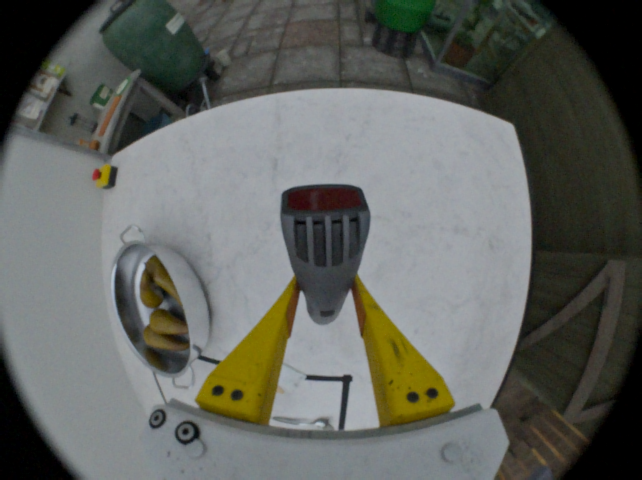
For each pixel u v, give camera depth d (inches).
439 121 11.27
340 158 12.20
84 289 12.28
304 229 4.20
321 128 12.22
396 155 11.81
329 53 45.14
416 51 41.75
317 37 44.98
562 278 17.01
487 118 10.64
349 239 4.36
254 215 12.91
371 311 3.82
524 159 10.45
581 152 10.82
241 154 12.85
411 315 12.14
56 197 7.65
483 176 11.11
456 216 11.55
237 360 2.50
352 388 12.75
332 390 12.91
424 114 11.38
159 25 13.93
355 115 11.94
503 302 11.26
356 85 45.08
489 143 10.82
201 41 49.75
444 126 11.25
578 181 13.70
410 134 11.61
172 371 10.94
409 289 12.10
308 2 43.73
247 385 2.07
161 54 21.69
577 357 9.83
